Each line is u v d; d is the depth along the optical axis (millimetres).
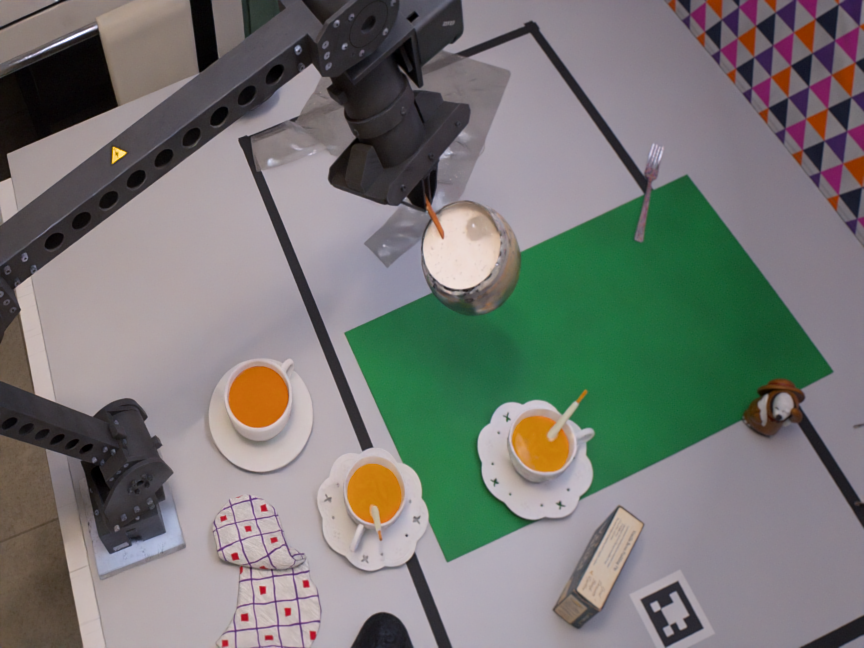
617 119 1229
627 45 1288
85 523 1138
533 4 1373
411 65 703
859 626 847
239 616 1023
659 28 1288
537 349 1093
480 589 975
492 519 1007
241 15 1828
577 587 870
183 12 1678
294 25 637
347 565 1028
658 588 924
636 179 1175
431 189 771
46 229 646
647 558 942
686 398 1012
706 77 1224
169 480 1138
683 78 1234
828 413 959
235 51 648
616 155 1201
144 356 1239
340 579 1022
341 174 778
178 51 1749
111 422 959
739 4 1152
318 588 1023
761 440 967
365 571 1019
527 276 1145
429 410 1092
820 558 890
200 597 1054
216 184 1356
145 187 664
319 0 638
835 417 955
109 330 1275
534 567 971
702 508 951
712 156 1161
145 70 1763
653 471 985
